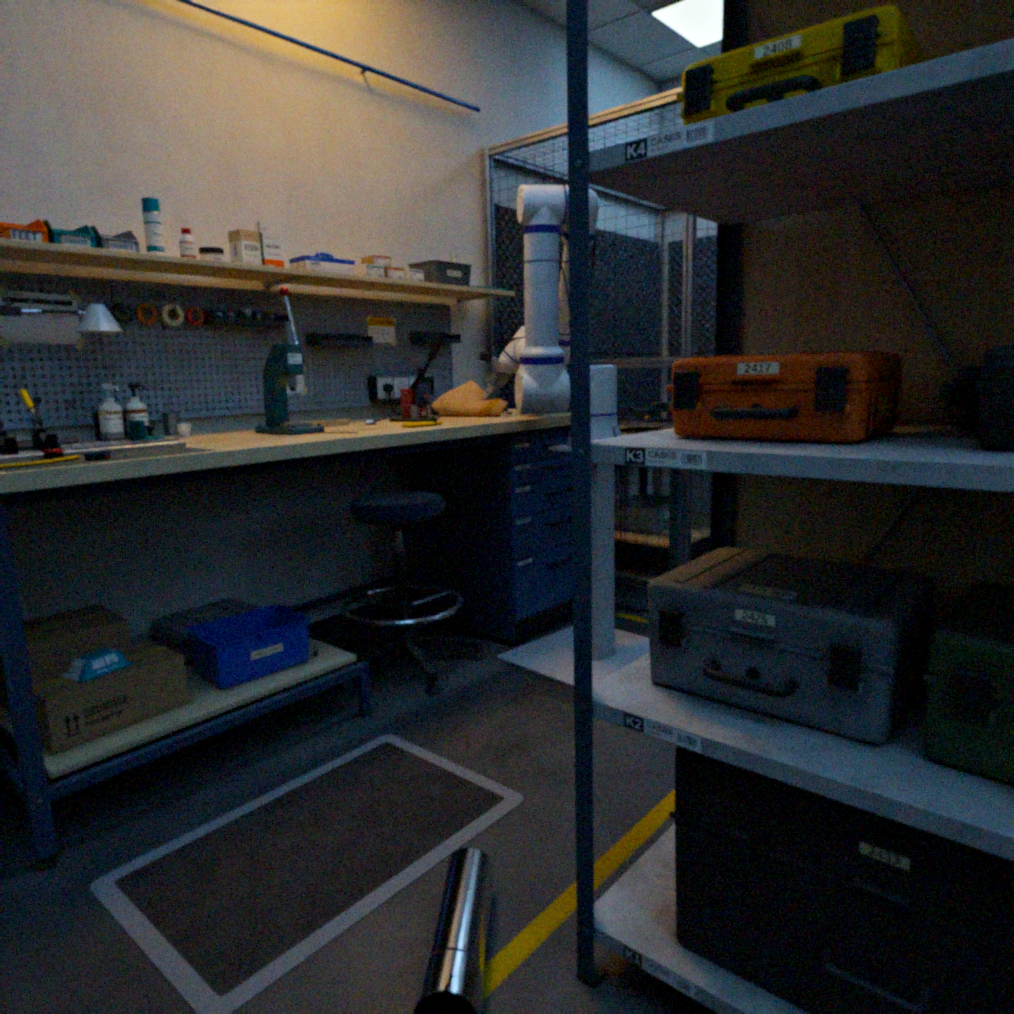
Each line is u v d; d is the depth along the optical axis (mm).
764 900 1081
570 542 3050
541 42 3750
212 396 2560
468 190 3453
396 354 3177
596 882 1526
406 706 2368
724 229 1449
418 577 3148
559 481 2931
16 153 2078
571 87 1028
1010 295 1176
